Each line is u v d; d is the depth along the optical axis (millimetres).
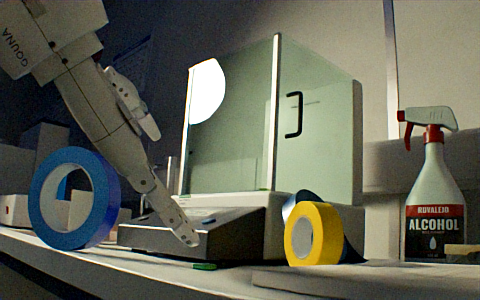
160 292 258
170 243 441
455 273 251
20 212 949
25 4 227
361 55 884
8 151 1422
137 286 280
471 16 706
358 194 614
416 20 795
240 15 1236
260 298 207
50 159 450
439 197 550
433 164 573
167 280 259
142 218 530
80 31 242
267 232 455
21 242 520
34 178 451
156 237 463
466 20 713
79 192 565
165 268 336
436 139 578
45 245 467
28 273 584
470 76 694
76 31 241
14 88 2866
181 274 299
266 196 465
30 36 233
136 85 1661
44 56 235
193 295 233
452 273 251
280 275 242
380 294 193
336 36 946
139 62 1684
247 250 433
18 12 228
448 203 541
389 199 773
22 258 506
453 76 719
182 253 422
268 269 252
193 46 1399
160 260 420
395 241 746
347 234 572
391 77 817
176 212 317
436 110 589
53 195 463
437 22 759
